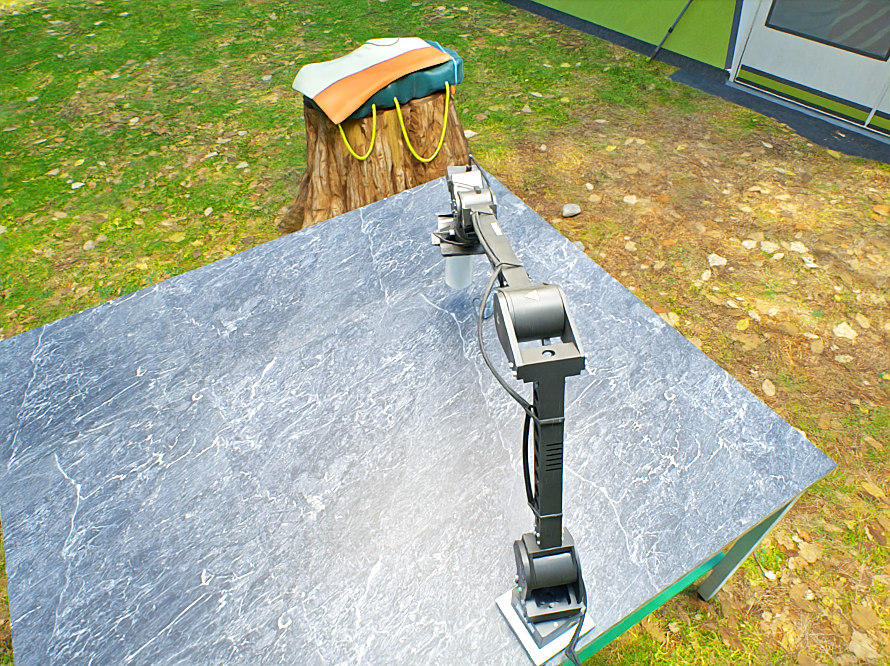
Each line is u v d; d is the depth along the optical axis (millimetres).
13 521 1171
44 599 1068
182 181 3347
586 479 1174
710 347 2383
